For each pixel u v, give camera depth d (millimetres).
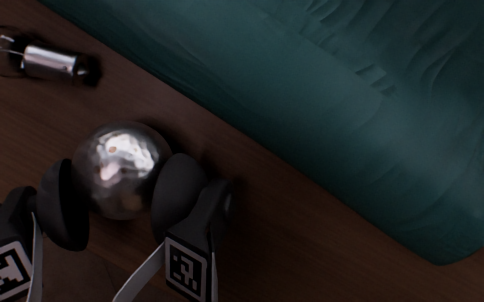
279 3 131
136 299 1062
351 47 134
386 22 133
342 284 173
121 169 125
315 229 168
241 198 167
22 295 115
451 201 130
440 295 171
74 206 158
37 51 141
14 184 173
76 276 1058
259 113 126
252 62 123
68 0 124
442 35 131
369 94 132
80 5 124
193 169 135
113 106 161
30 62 141
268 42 126
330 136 125
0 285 111
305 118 124
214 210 121
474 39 128
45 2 133
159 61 127
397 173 127
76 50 157
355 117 127
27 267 114
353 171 127
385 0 131
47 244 1041
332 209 165
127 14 121
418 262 168
